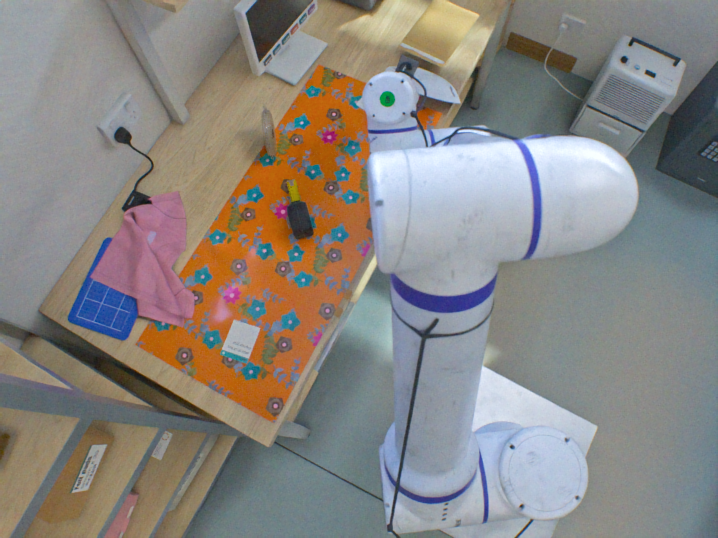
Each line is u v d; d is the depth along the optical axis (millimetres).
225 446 1889
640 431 1985
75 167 1187
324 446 1997
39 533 1106
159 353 1222
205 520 1911
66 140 1124
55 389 769
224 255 1303
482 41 1522
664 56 2006
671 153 2239
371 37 1533
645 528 1862
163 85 1282
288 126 1428
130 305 1263
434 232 459
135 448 1169
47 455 825
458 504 830
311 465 1974
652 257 2231
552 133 2453
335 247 1304
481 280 512
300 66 1483
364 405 2047
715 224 2280
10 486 808
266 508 1924
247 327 1239
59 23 966
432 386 620
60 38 985
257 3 1224
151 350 1225
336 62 1503
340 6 1579
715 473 1919
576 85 2549
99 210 1335
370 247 1304
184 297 1259
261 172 1381
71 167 1175
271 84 1481
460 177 456
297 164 1387
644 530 1860
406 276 522
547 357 2095
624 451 1962
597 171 457
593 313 2152
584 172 456
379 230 460
